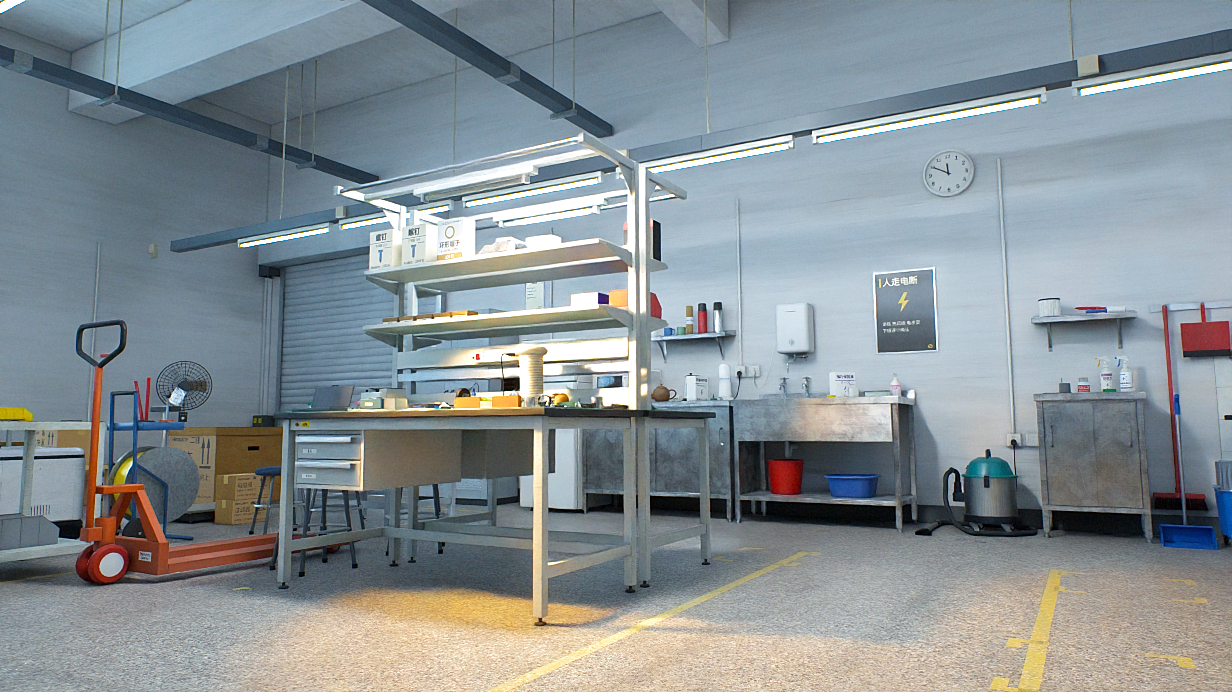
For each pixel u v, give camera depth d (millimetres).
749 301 6675
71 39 7802
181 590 3566
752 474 6397
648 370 3650
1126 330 5335
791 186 6579
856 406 5542
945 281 5925
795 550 4605
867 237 6237
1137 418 4886
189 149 9092
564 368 3748
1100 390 5379
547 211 4305
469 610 3143
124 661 2480
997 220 5785
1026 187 5709
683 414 3916
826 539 5042
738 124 6863
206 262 9193
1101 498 4964
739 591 3474
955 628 2822
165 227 8803
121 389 8307
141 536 4838
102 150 8276
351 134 9280
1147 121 5378
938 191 5985
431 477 3783
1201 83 5246
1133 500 4881
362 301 8879
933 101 4473
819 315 6372
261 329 9759
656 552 4562
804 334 6229
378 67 8446
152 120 8744
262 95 9139
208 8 6948
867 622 2915
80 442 5828
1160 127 5338
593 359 3789
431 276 4158
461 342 7572
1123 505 4905
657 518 6245
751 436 5900
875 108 4630
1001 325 5713
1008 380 5660
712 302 6841
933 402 5894
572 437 6629
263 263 9323
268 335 9709
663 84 7265
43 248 7754
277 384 9435
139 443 8433
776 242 6602
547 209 4306
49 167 7839
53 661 2484
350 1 6033
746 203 6764
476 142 8319
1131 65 4012
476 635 2765
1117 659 2440
